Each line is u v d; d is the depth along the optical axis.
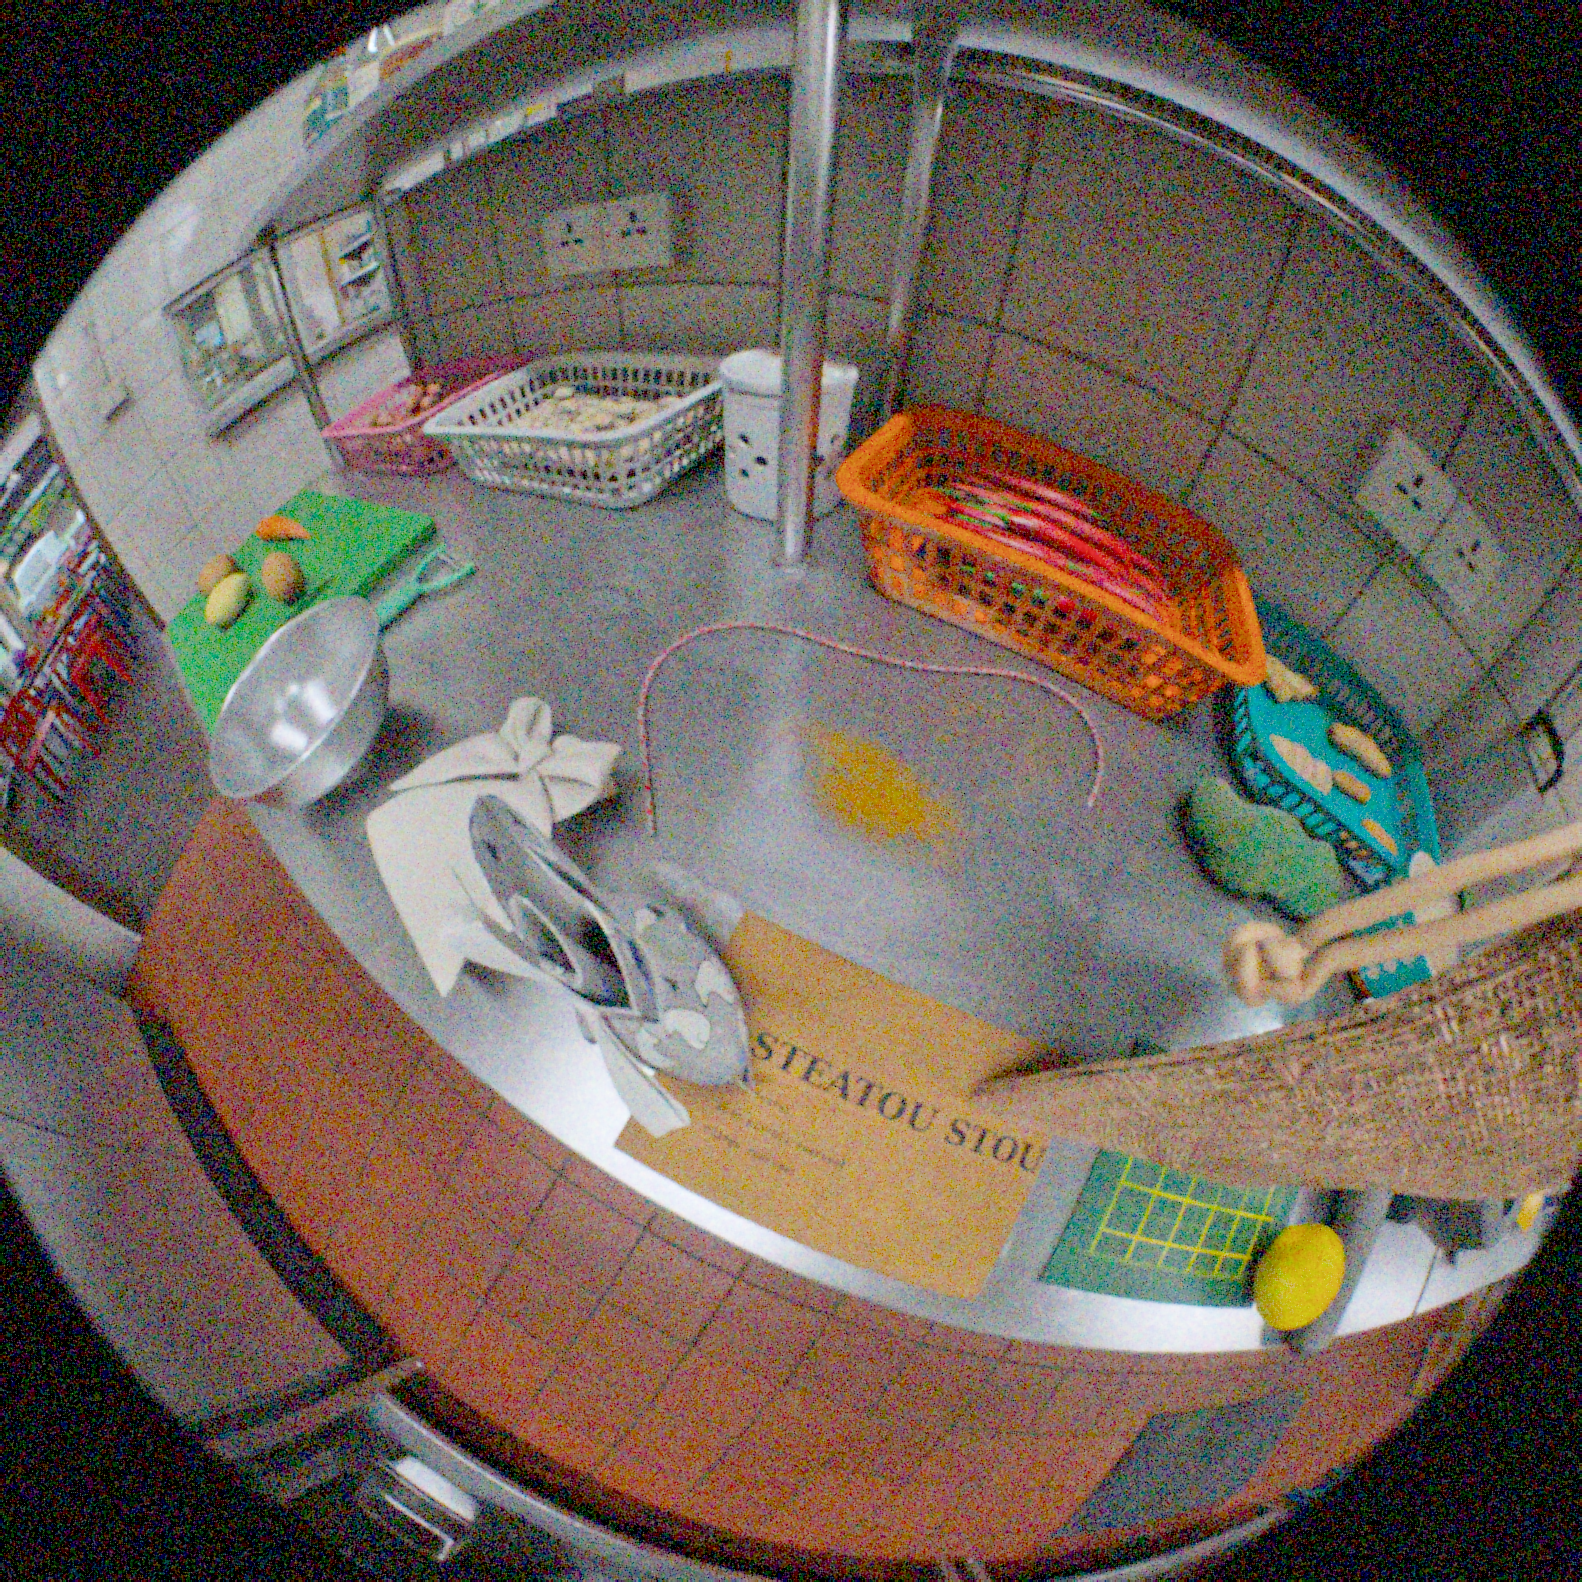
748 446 0.344
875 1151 0.201
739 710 0.310
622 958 0.108
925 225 0.236
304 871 0.248
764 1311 0.730
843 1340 0.697
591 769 0.234
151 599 0.702
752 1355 0.675
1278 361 0.194
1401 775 0.291
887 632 0.344
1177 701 0.290
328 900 0.242
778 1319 0.721
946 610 0.338
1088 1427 0.498
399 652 0.332
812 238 0.169
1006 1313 0.161
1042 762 0.301
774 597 0.356
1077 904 0.260
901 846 0.273
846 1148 0.201
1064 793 0.292
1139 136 0.100
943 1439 0.542
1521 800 0.139
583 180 0.271
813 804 0.283
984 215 0.228
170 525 0.663
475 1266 0.711
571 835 0.270
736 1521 0.398
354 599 0.263
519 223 0.325
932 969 0.244
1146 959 0.245
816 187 0.142
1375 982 0.199
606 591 0.358
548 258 0.344
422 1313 0.618
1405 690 0.296
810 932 0.251
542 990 0.232
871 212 0.261
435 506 0.433
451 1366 0.557
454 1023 0.220
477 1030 0.219
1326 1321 0.088
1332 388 0.175
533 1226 0.780
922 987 0.240
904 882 0.264
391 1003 0.968
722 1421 0.580
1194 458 0.311
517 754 0.256
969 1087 0.214
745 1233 0.185
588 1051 0.220
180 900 0.991
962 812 0.284
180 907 0.980
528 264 0.379
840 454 0.373
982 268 0.272
